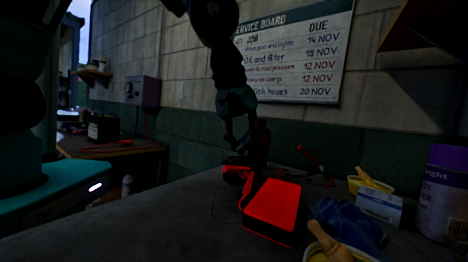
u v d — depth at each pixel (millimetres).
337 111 640
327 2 647
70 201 336
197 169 1080
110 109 1893
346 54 624
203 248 225
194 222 277
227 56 220
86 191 375
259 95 812
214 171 542
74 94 3619
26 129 314
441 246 292
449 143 482
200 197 362
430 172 318
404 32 416
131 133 1601
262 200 312
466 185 281
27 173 299
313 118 688
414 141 522
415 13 349
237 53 226
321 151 671
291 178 527
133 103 1265
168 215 287
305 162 705
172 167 1232
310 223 191
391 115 553
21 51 260
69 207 336
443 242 295
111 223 251
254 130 270
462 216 284
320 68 660
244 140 300
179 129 1186
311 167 692
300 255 234
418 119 518
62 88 3655
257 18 816
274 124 783
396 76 546
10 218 241
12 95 276
